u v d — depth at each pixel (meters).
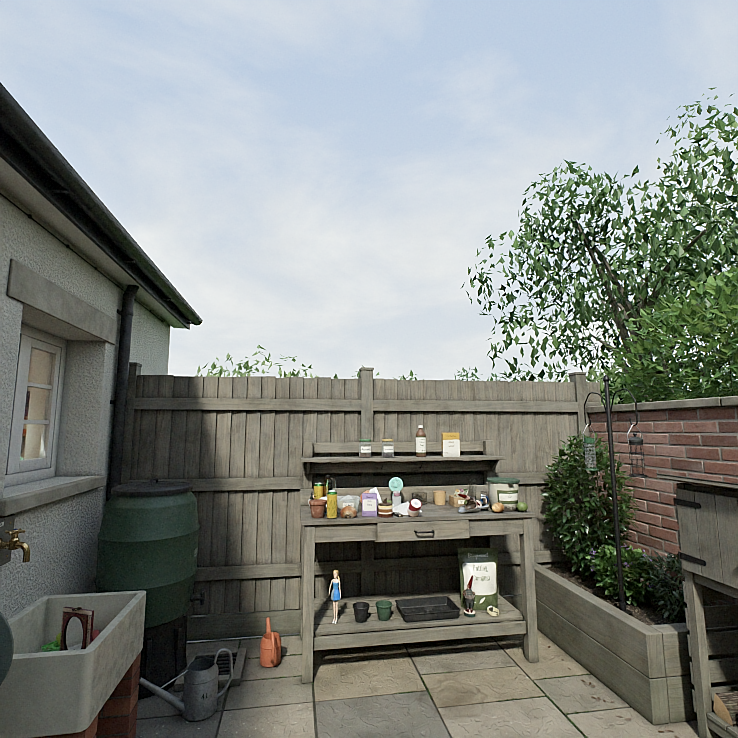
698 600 2.031
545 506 3.408
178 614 2.432
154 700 2.266
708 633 2.072
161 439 3.026
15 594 1.905
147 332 3.525
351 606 2.856
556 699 2.272
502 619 2.679
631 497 3.084
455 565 3.211
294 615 3.010
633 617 2.313
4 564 1.828
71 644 1.798
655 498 2.876
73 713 1.485
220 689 2.361
